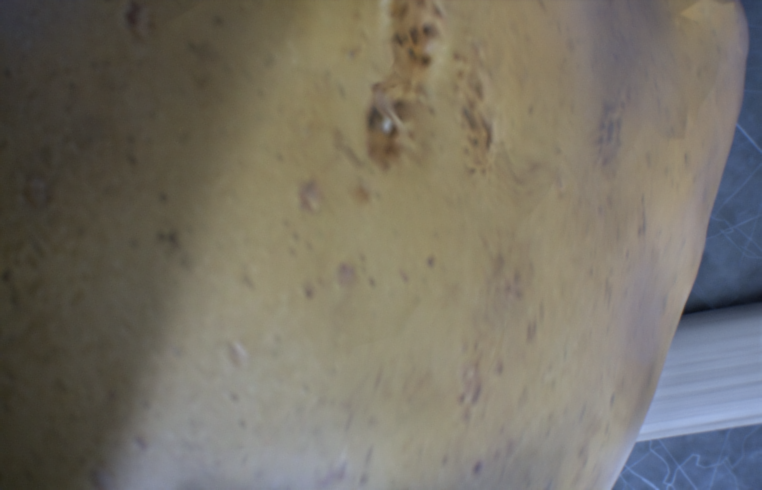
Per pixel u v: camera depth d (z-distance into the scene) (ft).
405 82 0.274
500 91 0.285
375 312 0.267
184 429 0.256
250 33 0.262
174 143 0.256
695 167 0.345
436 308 0.274
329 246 0.262
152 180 0.255
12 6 0.274
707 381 0.958
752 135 1.009
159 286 0.253
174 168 0.255
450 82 0.279
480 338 0.281
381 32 0.272
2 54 0.270
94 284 0.254
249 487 0.262
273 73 0.261
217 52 0.260
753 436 1.018
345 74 0.267
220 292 0.255
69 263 0.254
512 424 0.290
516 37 0.289
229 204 0.256
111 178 0.255
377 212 0.267
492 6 0.286
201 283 0.254
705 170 0.354
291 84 0.262
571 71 0.299
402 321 0.270
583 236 0.300
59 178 0.257
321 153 0.263
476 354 0.280
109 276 0.254
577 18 0.304
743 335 0.960
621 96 0.315
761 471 1.020
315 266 0.261
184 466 0.258
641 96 0.323
